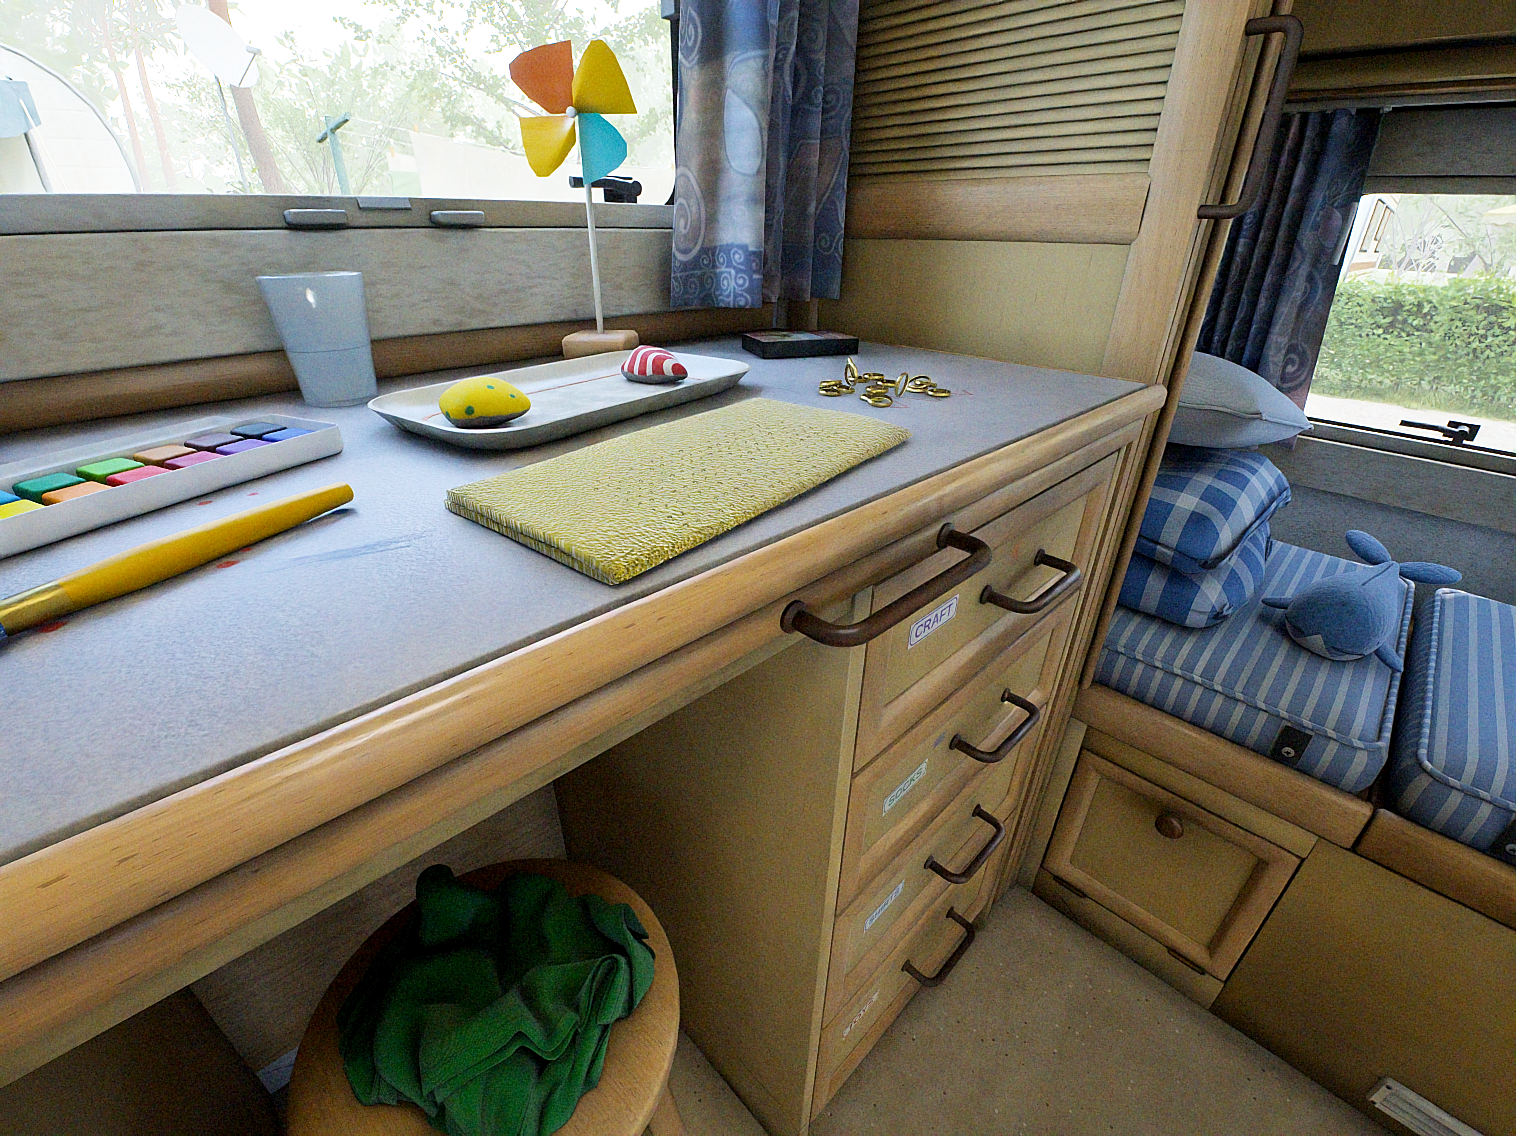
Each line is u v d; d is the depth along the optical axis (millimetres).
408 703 172
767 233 741
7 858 129
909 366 626
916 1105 746
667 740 576
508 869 581
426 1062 395
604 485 295
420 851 211
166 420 439
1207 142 512
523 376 507
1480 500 951
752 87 592
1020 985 871
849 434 374
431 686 179
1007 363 649
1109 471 593
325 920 710
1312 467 1092
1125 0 526
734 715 479
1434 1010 641
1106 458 579
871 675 394
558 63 506
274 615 212
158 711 168
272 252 468
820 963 510
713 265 688
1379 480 1032
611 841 780
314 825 159
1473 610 868
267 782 150
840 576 305
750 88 593
